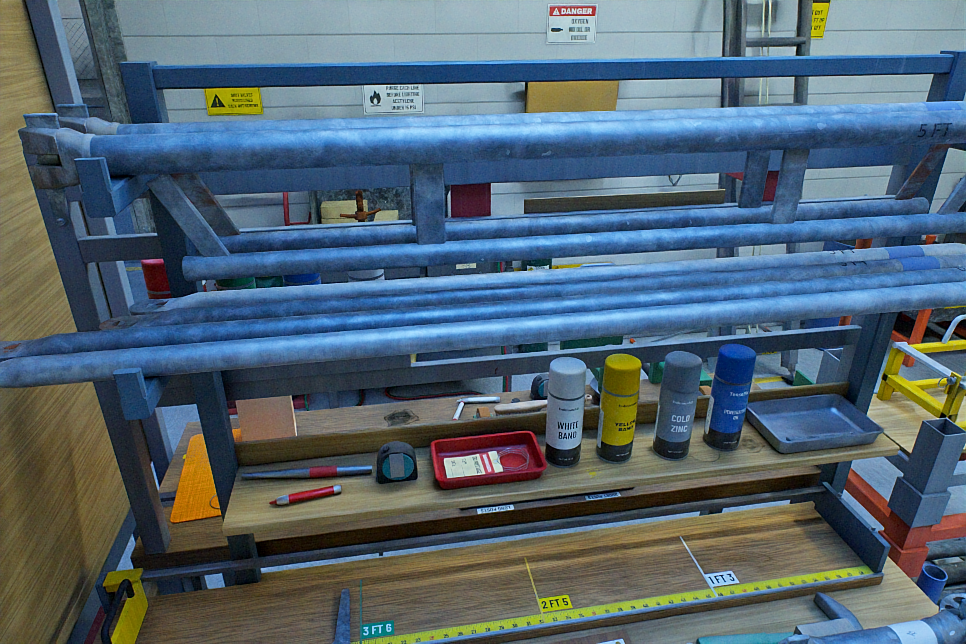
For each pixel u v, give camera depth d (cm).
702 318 90.5
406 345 84.0
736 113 95.3
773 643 113.2
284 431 158.8
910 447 149.2
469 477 110.2
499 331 85.9
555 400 111.7
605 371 112.7
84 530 124.8
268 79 89.1
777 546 133.6
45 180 75.2
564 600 121.4
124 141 74.8
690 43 328.6
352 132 79.0
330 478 114.6
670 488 144.5
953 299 97.1
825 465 143.8
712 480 147.0
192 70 87.1
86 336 83.3
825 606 120.4
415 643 112.3
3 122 107.5
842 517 134.9
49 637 109.7
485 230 96.5
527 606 120.3
